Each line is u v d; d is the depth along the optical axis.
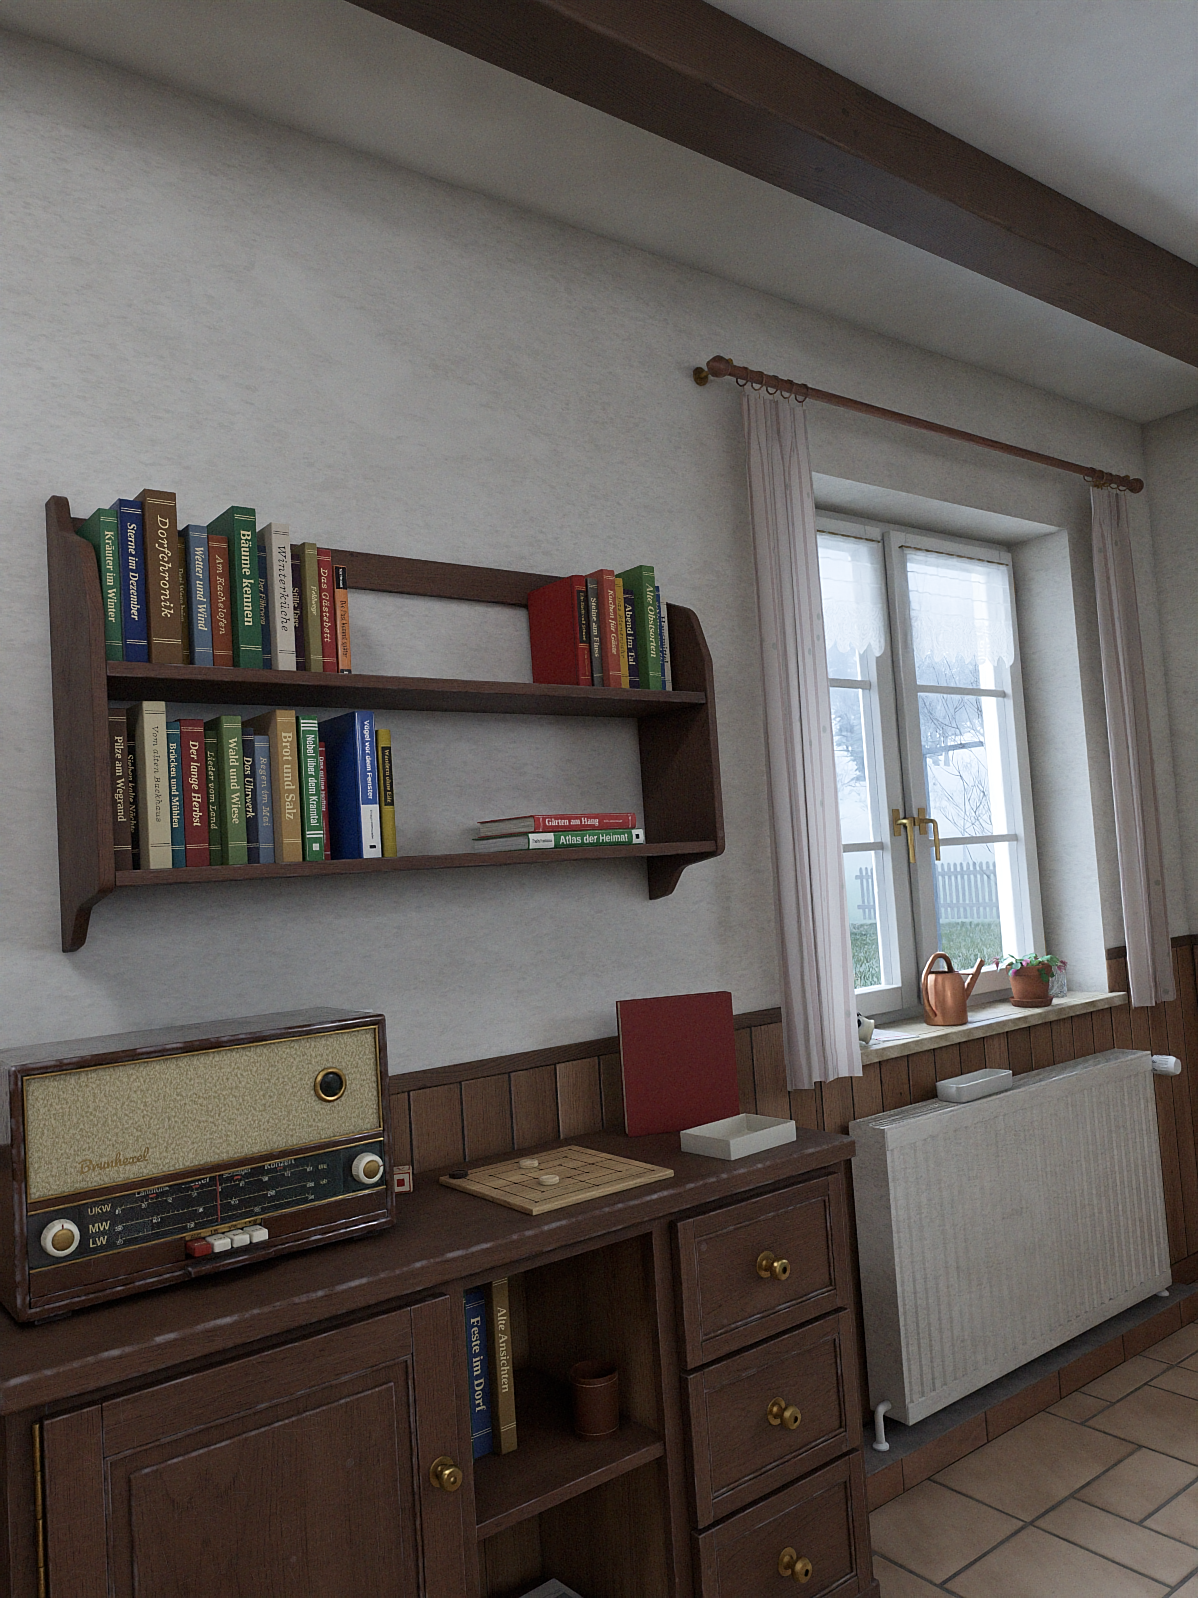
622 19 1.620
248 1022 1.612
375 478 1.999
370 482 1.992
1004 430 3.181
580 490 2.268
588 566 2.264
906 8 1.773
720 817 2.136
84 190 1.744
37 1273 1.327
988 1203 2.624
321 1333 1.394
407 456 2.041
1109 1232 2.907
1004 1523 2.249
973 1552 2.164
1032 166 2.211
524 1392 1.902
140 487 1.756
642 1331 1.766
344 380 1.979
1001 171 2.176
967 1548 2.177
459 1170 1.846
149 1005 1.700
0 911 1.593
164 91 1.832
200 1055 1.461
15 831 1.613
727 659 2.470
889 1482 2.352
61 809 1.622
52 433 1.687
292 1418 1.362
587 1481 1.628
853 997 2.461
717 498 2.493
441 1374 1.478
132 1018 1.685
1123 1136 2.983
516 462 2.182
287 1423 1.356
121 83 1.791
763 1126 2.022
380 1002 1.921
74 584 1.550
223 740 1.640
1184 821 3.561
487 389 2.156
